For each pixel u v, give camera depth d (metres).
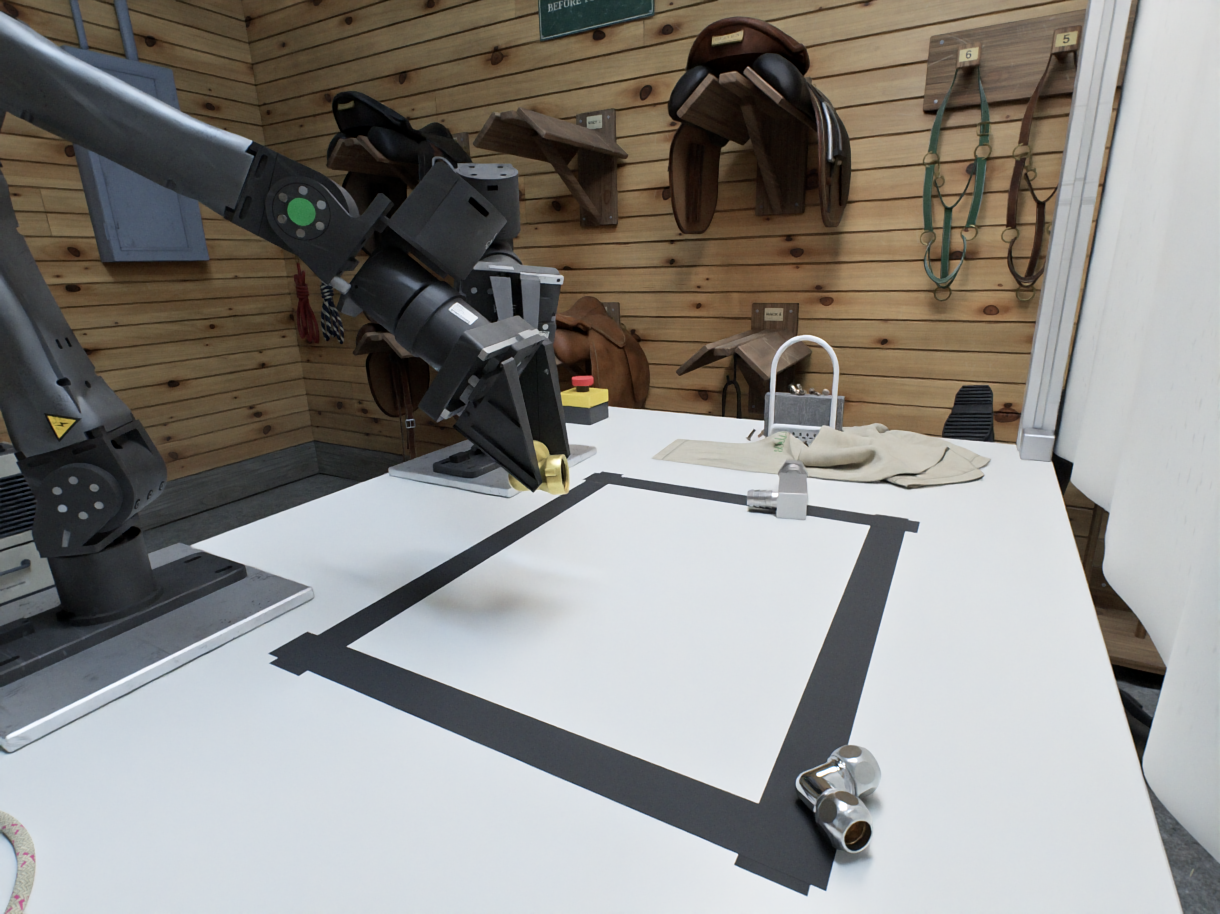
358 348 2.362
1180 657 0.327
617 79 2.157
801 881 0.297
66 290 2.465
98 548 0.476
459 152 2.353
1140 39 0.750
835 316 2.017
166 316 2.781
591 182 2.275
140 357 2.712
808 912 0.283
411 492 0.830
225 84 2.879
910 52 1.746
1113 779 0.349
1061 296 0.859
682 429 1.101
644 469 0.894
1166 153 0.625
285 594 0.551
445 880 0.302
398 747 0.387
